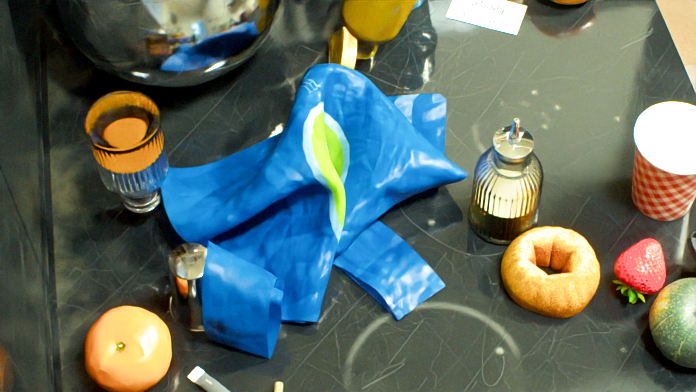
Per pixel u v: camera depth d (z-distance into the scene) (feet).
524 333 3.354
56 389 3.253
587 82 3.830
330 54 3.836
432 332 3.354
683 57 7.307
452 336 3.348
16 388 2.746
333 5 3.998
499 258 3.481
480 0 4.009
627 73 3.851
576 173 3.641
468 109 3.767
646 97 3.800
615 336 3.350
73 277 3.440
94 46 3.500
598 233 3.528
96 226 3.533
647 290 3.323
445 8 3.993
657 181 3.389
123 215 3.553
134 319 3.180
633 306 3.400
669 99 3.797
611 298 3.414
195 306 3.278
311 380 3.275
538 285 3.328
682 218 3.558
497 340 3.342
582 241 3.402
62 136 3.708
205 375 3.262
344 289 3.425
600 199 3.592
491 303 3.403
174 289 3.254
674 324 3.200
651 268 3.307
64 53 3.888
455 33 3.934
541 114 3.759
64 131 3.718
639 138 3.473
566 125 3.737
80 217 3.549
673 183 3.369
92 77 3.833
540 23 3.961
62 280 3.435
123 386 3.153
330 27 3.945
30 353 2.984
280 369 3.292
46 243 3.478
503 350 3.326
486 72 3.847
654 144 3.552
